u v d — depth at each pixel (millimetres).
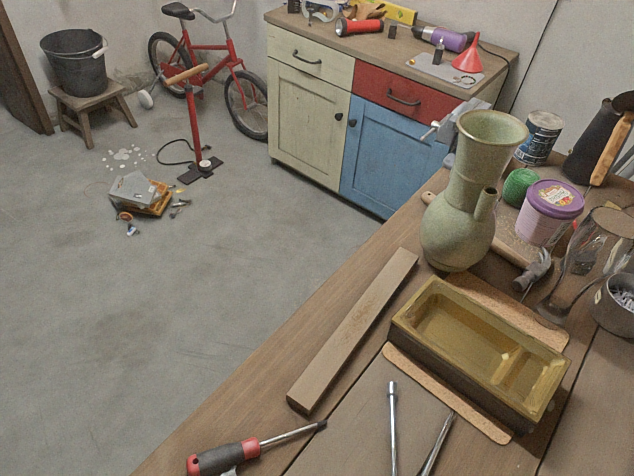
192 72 2114
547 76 1852
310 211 2333
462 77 1675
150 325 1830
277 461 695
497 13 1842
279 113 2292
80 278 1969
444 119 1284
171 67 2771
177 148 2629
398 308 898
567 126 1908
